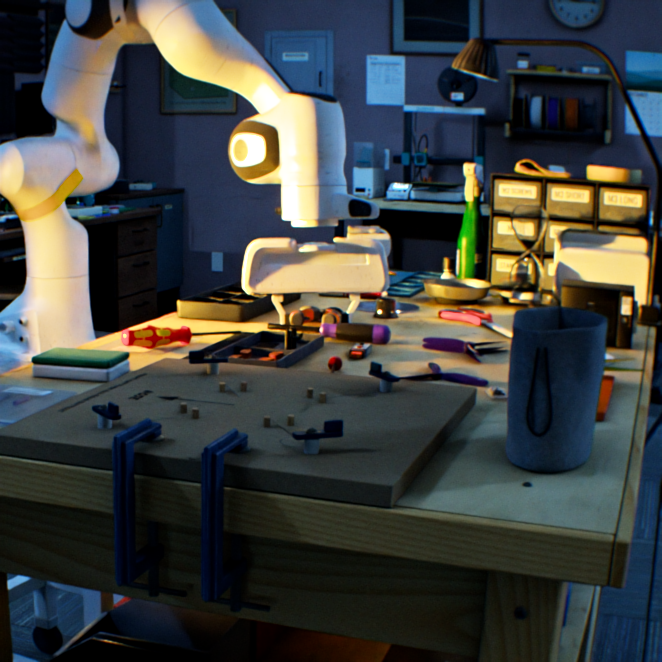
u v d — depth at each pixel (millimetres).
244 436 885
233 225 6478
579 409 889
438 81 5394
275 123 1471
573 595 1603
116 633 1468
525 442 894
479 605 889
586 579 760
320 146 1435
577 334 873
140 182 6419
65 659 1319
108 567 1030
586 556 756
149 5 1593
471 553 792
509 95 5617
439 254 6018
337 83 5994
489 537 783
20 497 945
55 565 1055
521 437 897
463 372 1267
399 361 1323
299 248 1489
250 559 966
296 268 1500
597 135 5301
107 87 1824
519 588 853
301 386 1111
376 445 906
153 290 5678
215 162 6419
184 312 1601
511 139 5679
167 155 6531
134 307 5507
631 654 2411
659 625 2552
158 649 1284
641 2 5175
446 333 1510
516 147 5680
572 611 1548
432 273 2113
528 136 5636
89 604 1837
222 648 1298
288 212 1477
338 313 1507
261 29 6085
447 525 794
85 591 1834
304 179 1450
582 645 1721
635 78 5302
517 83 5581
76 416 997
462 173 5843
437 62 5730
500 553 782
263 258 1499
